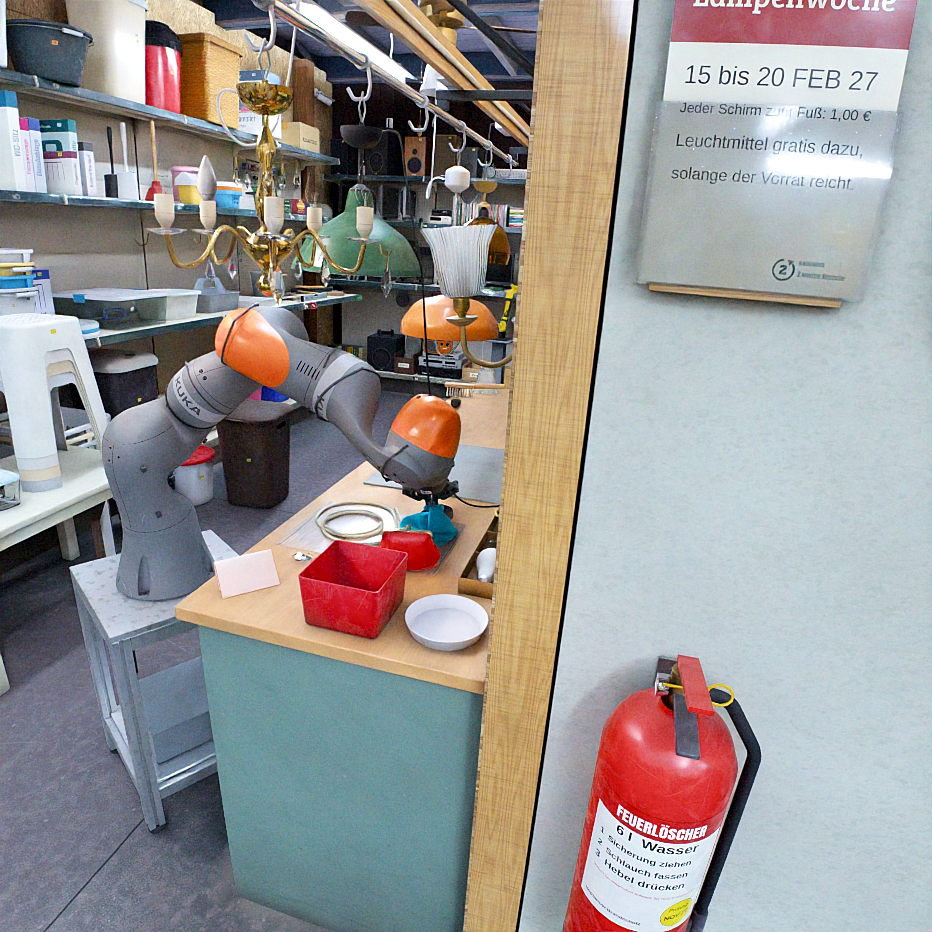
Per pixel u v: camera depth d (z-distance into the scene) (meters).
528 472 0.772
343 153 5.628
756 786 0.827
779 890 0.874
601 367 0.707
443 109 1.736
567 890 0.989
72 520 2.716
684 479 0.721
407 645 1.039
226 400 1.284
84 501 2.171
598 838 0.734
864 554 0.690
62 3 3.040
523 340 0.721
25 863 1.396
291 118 5.267
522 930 1.051
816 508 0.689
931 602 0.685
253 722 1.158
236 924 1.315
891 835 0.794
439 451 1.102
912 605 0.692
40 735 1.778
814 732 0.777
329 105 5.579
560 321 0.703
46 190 2.756
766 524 0.711
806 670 0.754
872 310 0.611
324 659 1.054
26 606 2.387
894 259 0.591
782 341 0.645
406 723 1.050
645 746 0.671
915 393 0.624
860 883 0.832
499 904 1.044
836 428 0.657
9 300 2.473
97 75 2.971
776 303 0.635
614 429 0.725
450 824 1.102
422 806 1.106
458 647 1.030
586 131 0.632
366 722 1.075
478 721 1.005
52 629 2.263
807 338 0.637
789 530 0.706
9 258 2.432
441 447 1.101
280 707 1.124
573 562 0.795
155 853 1.459
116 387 3.192
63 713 1.870
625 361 0.697
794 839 0.838
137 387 3.304
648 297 0.668
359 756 1.108
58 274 3.237
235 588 1.151
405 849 1.158
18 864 1.392
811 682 0.757
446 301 2.033
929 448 0.636
